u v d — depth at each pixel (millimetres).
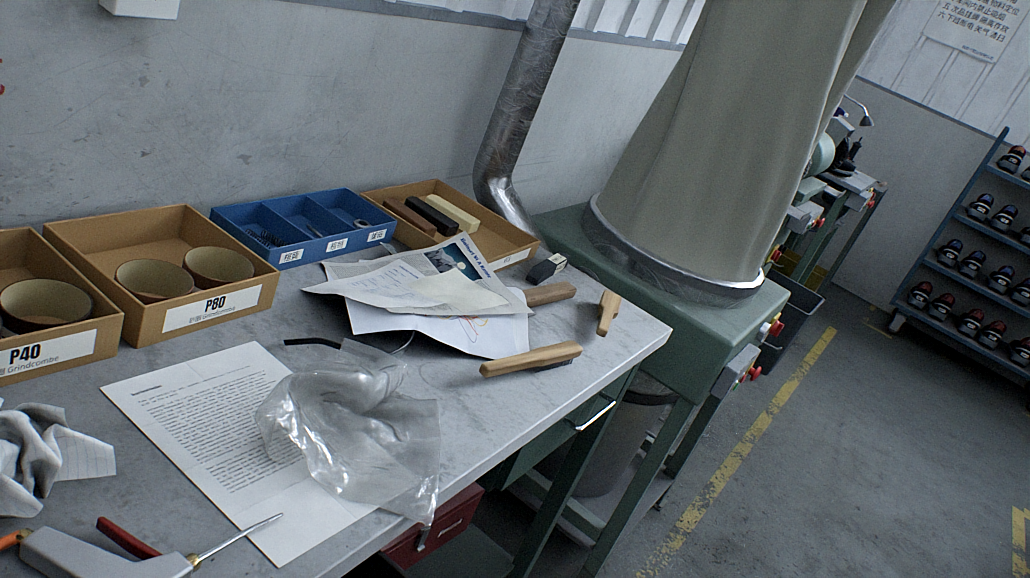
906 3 4801
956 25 4683
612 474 2205
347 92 1393
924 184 4936
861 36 1734
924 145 4894
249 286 1052
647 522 2412
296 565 761
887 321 4827
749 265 1899
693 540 2418
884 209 5080
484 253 1530
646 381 1989
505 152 1769
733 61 1724
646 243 1860
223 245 1135
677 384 1819
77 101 996
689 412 1828
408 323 1133
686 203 1824
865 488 3080
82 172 1054
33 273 982
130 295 926
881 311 5157
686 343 1788
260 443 881
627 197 1931
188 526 754
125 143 1084
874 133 5024
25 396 818
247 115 1235
